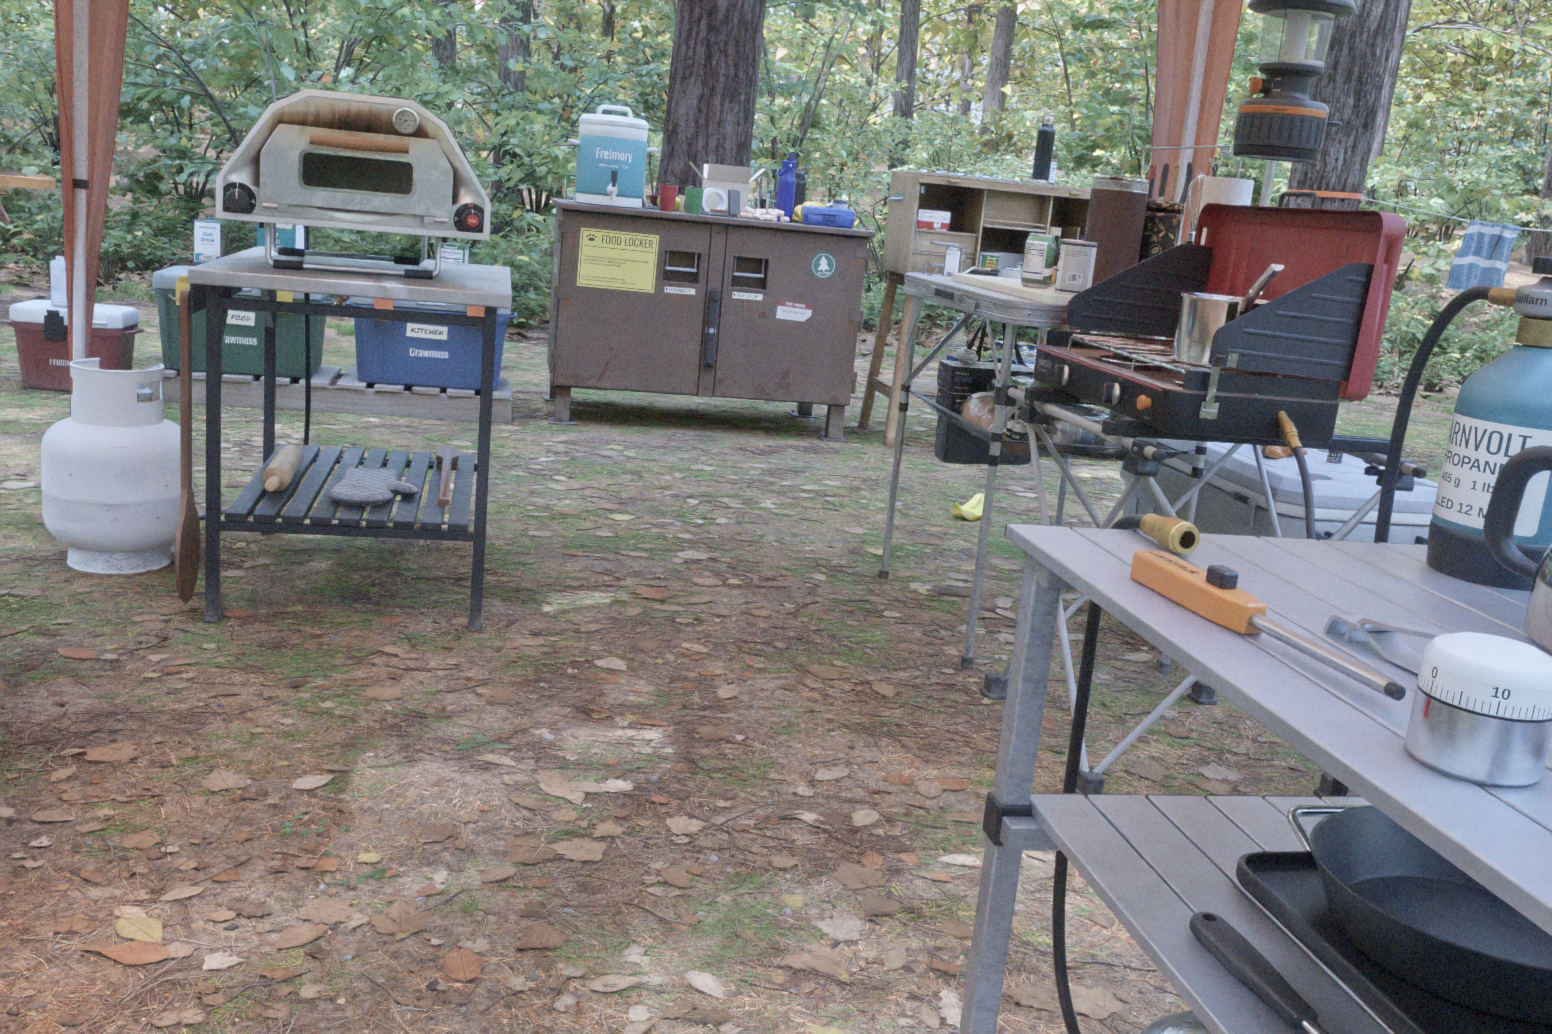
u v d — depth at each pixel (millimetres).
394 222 2794
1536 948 946
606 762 2348
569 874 1962
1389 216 2210
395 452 3533
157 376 3094
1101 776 2385
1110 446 3012
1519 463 973
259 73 13659
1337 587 1017
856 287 5571
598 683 2716
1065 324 2788
